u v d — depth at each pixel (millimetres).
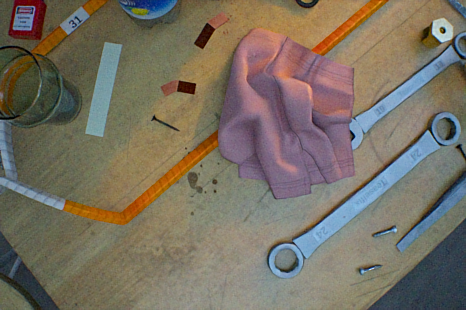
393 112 479
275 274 458
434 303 1265
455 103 480
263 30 469
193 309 469
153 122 476
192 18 480
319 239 462
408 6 483
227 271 471
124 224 459
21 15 459
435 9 484
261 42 454
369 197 465
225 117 446
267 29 480
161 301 469
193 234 472
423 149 467
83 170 473
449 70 481
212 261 471
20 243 469
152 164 474
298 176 455
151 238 471
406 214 475
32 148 473
